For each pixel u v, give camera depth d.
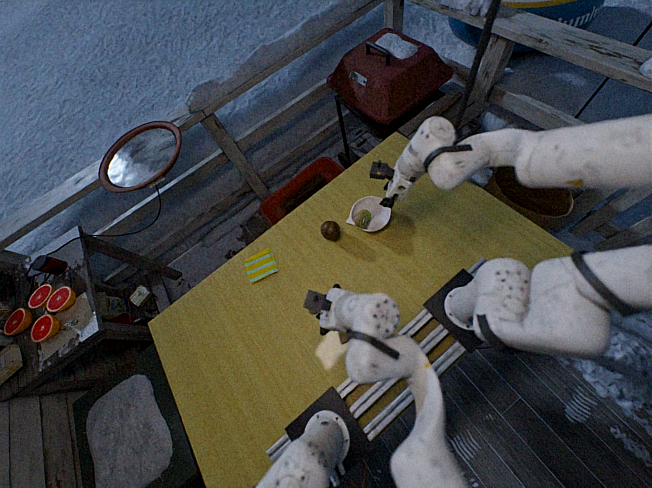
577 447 1.183
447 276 0.847
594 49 0.970
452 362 0.719
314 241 0.999
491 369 1.369
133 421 1.031
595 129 0.327
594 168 0.324
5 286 1.249
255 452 0.748
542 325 0.389
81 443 1.064
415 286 0.853
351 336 0.449
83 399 1.141
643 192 1.103
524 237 0.850
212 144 1.826
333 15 1.373
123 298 1.767
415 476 0.314
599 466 1.145
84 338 1.046
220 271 1.026
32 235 1.807
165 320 0.984
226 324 0.929
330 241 0.985
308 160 2.187
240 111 1.896
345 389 0.747
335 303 0.564
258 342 0.879
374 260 0.919
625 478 1.115
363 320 0.448
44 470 1.006
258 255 1.018
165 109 2.448
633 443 1.153
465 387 1.359
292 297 0.922
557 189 1.283
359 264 0.924
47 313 1.138
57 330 1.059
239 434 0.775
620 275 0.336
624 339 1.273
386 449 1.316
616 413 1.205
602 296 0.351
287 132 1.990
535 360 1.348
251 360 0.859
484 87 1.388
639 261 0.323
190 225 1.835
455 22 1.596
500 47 1.205
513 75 1.555
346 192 1.065
